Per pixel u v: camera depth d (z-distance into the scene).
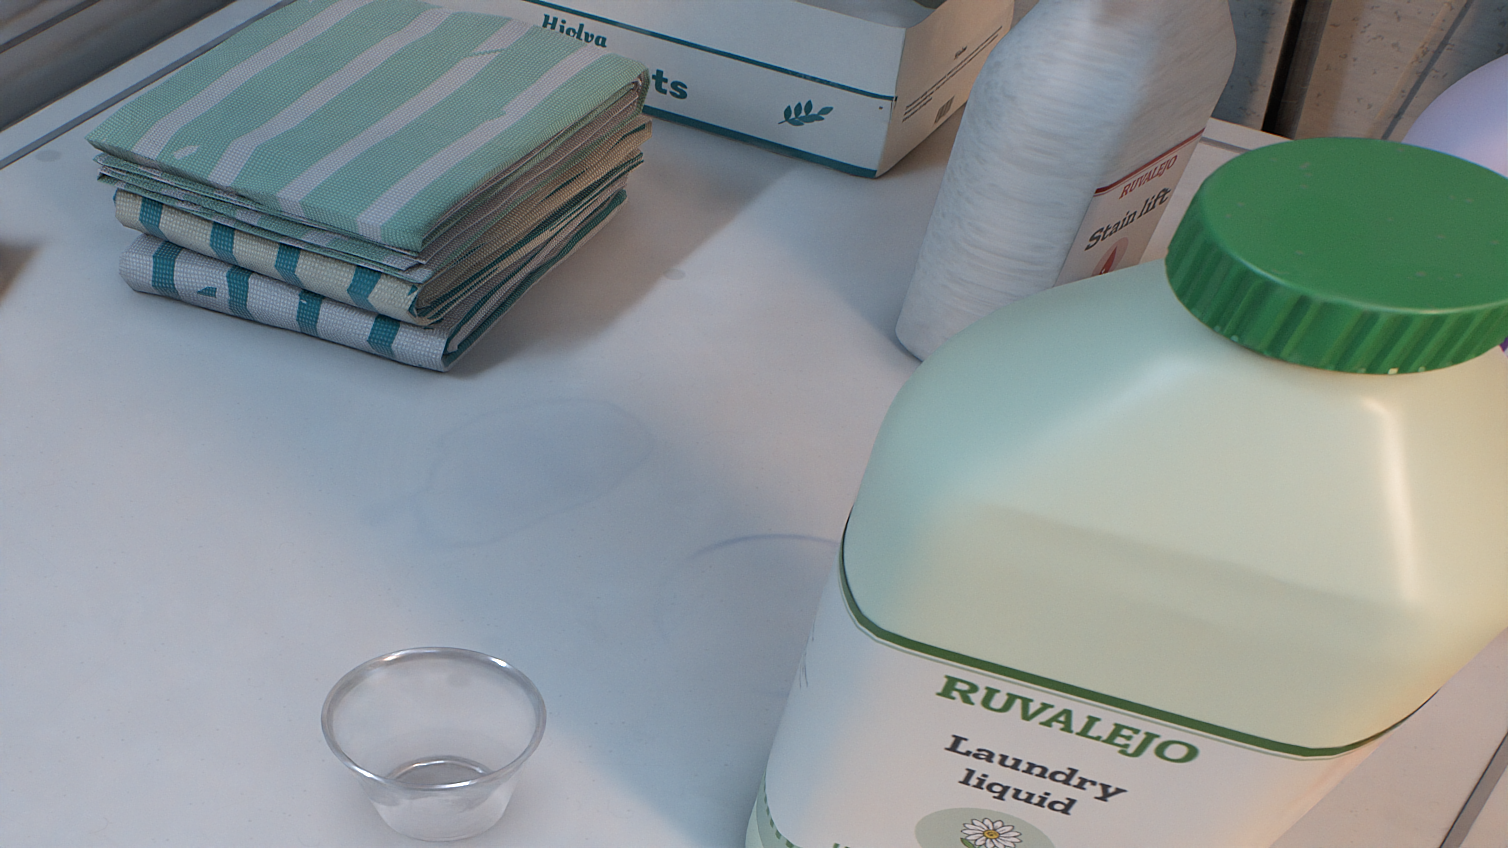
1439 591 0.270
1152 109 0.499
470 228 0.576
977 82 0.515
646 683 0.525
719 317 0.633
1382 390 0.254
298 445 0.587
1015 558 0.292
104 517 0.565
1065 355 0.278
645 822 0.493
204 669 0.526
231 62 0.595
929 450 0.292
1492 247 0.244
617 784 0.501
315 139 0.570
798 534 0.565
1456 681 0.531
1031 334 0.288
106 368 0.610
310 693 0.520
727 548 0.561
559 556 0.557
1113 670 0.311
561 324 0.629
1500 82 0.383
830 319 0.633
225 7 0.761
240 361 0.614
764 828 0.444
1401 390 0.254
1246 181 0.253
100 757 0.504
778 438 0.593
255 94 0.585
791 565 0.556
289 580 0.549
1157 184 0.548
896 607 0.319
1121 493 0.274
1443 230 0.246
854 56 0.642
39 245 0.653
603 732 0.513
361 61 0.598
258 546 0.558
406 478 0.578
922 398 0.300
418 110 0.583
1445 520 0.266
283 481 0.576
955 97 0.703
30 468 0.578
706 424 0.597
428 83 0.593
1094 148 0.504
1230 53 0.509
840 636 0.345
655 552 0.559
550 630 0.538
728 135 0.701
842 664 0.348
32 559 0.553
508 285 0.620
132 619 0.538
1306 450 0.260
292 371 0.611
